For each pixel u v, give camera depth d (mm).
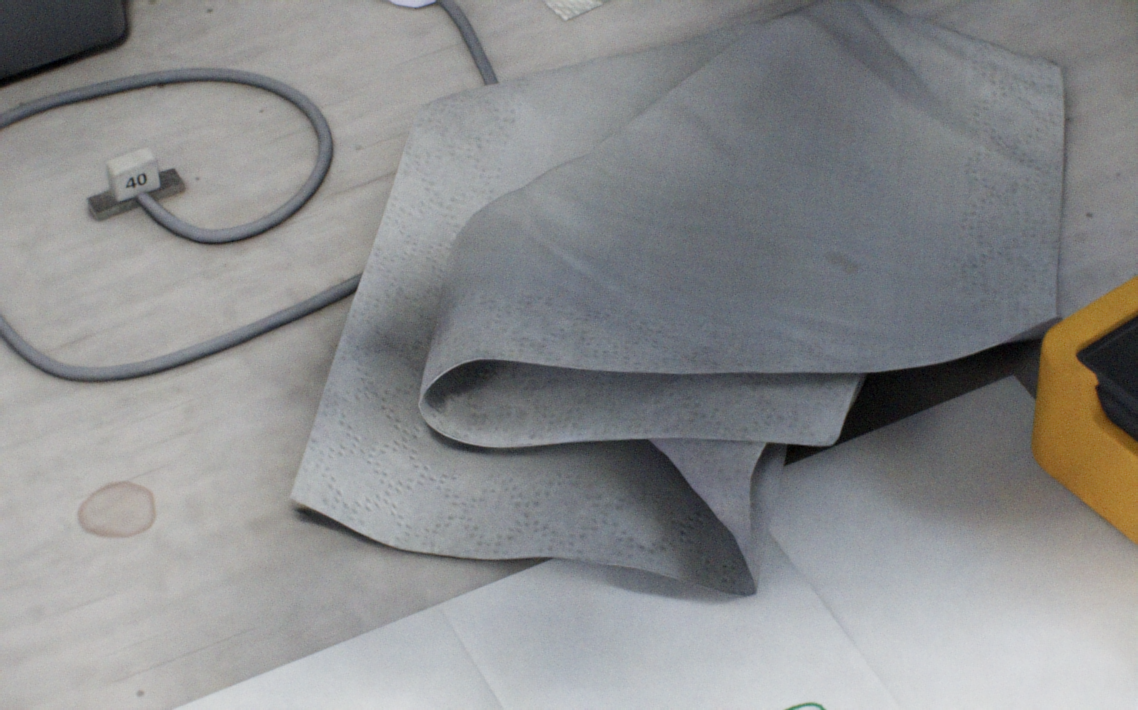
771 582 698
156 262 783
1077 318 701
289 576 707
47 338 765
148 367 753
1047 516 708
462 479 723
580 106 802
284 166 807
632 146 773
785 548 705
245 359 757
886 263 766
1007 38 831
